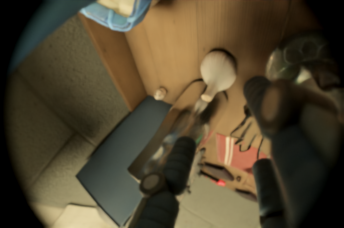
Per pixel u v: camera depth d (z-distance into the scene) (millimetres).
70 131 279
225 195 717
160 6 184
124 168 291
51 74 205
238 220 621
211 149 449
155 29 224
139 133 342
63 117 256
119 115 394
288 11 102
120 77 318
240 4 127
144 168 165
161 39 235
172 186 66
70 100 256
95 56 266
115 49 276
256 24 133
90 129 325
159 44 247
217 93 222
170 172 69
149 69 324
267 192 65
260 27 133
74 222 356
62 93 236
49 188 263
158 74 319
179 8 172
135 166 170
